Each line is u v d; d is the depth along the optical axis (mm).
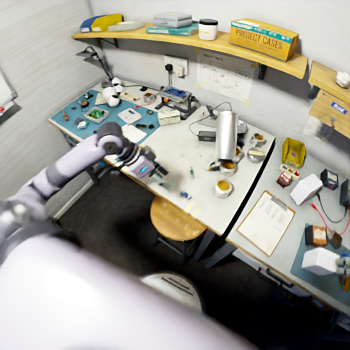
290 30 419
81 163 447
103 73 1297
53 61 953
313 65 430
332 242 493
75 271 124
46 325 101
